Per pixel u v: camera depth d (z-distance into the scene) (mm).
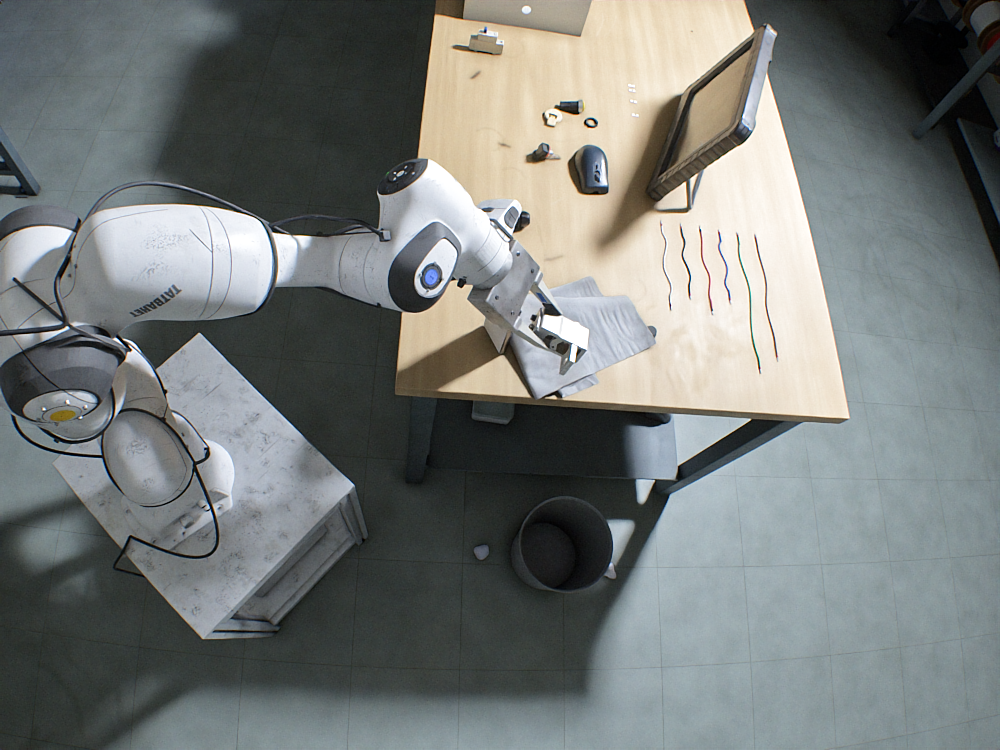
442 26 1458
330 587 1730
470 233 780
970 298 2610
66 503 1675
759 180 1431
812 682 1837
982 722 1856
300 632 1669
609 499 1968
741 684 1804
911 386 2349
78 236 495
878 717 1819
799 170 2702
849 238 2595
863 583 1994
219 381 1208
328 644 1670
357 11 2636
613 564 1890
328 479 1174
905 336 2442
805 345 1268
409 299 731
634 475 1800
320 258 762
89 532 1659
